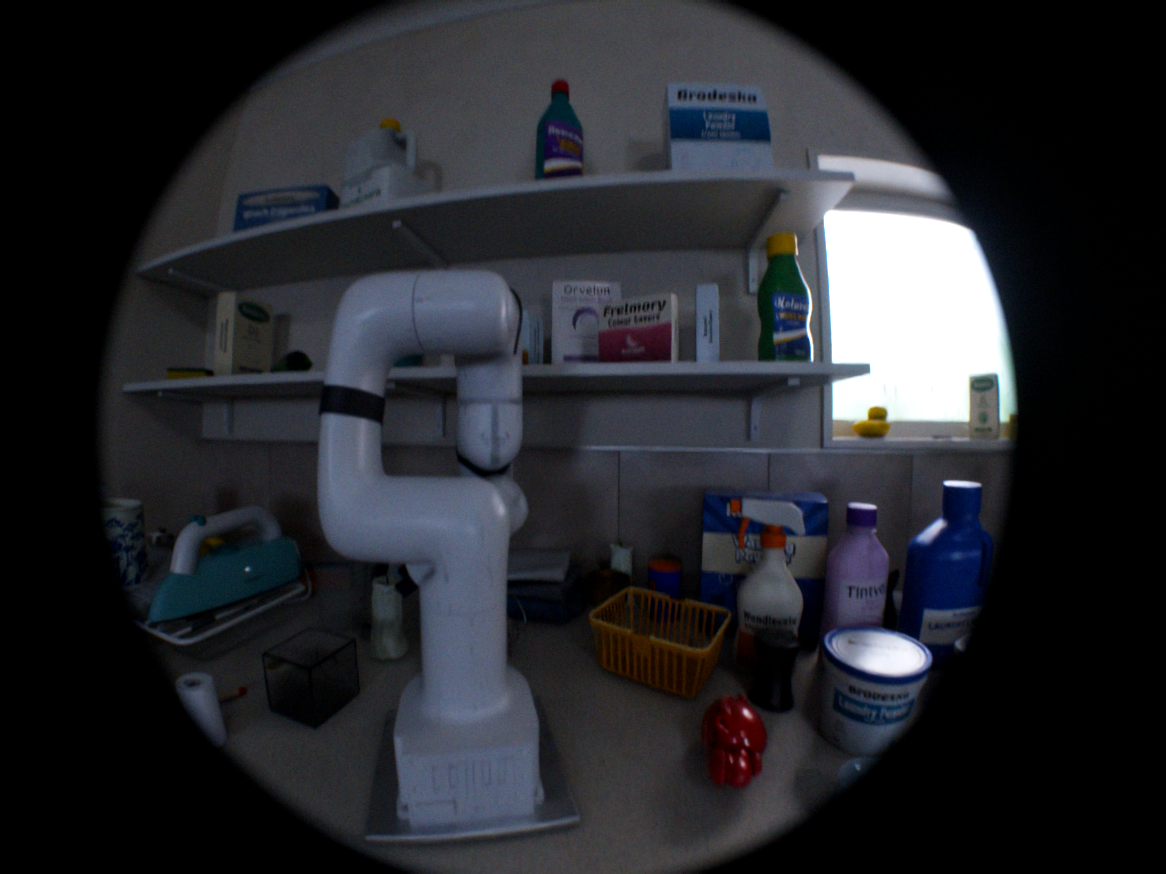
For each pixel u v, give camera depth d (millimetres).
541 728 418
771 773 345
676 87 661
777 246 627
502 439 458
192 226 975
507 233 778
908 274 879
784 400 797
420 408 937
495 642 346
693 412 830
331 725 410
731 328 815
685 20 821
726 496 642
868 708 341
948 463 726
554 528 872
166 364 944
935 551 478
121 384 813
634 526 842
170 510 957
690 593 823
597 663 568
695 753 385
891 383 891
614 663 562
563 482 868
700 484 819
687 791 335
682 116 660
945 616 461
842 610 499
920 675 323
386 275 370
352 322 355
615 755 388
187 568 476
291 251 819
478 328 362
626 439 854
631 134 848
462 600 329
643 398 847
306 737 385
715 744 353
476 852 270
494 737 310
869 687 340
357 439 357
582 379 668
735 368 578
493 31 906
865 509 507
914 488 740
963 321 852
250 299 861
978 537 459
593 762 379
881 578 498
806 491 781
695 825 294
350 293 362
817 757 356
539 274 886
